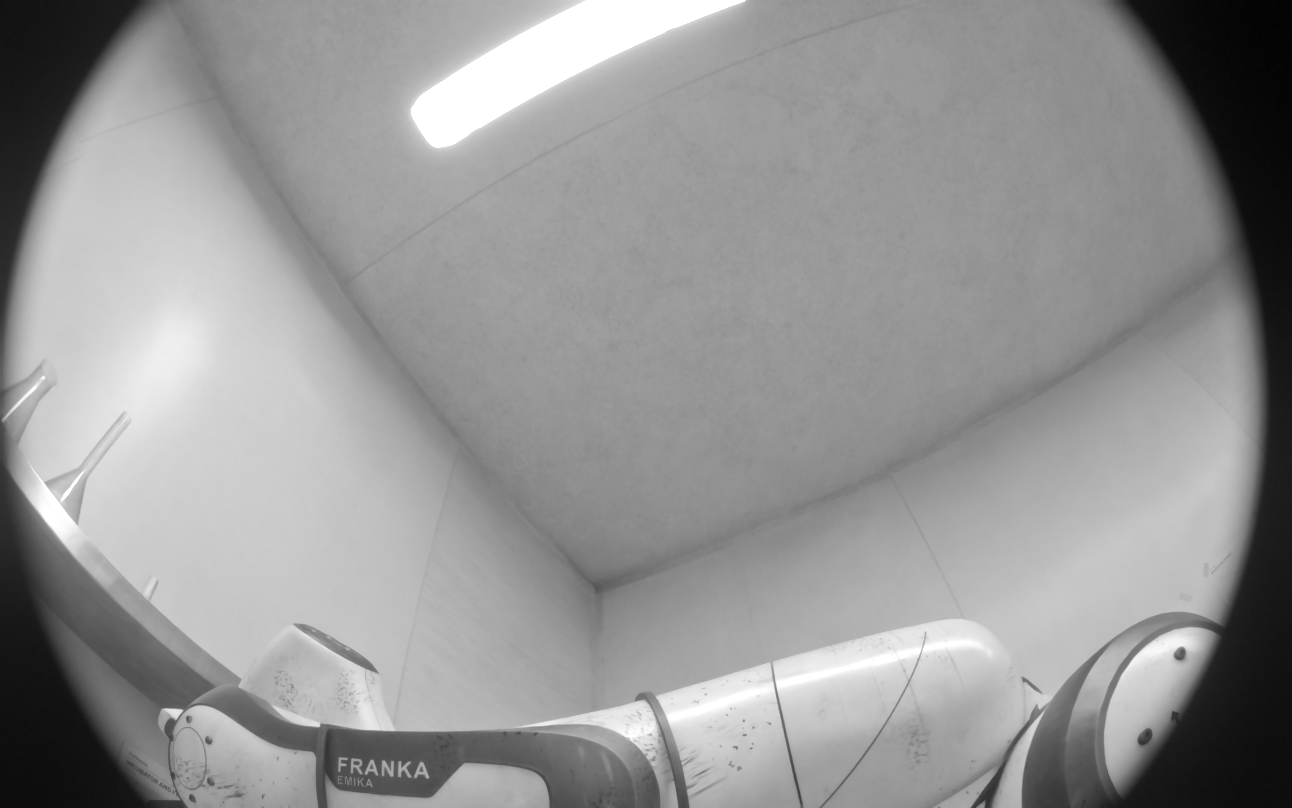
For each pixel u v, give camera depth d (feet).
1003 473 4.845
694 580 5.909
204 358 2.655
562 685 4.823
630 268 4.446
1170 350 4.347
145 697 1.443
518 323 4.647
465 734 0.598
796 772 0.570
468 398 5.006
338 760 0.563
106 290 1.988
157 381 2.250
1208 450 3.309
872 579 4.844
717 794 0.568
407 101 3.591
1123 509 3.691
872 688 0.621
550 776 0.549
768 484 5.732
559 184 4.051
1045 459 4.640
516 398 5.032
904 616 4.374
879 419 5.372
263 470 2.841
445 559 4.199
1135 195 3.997
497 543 5.026
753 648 4.921
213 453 2.507
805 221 4.280
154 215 2.441
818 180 4.096
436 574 4.005
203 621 1.990
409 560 3.791
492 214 4.140
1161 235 4.225
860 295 4.644
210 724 0.572
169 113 2.638
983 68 3.492
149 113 2.426
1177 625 0.339
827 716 0.610
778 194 4.157
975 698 0.562
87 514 1.558
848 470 5.706
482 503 5.102
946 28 3.330
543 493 5.640
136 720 1.326
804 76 3.640
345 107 3.544
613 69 3.596
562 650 5.149
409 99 3.584
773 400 5.181
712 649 5.126
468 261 4.330
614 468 5.508
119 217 2.136
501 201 4.090
